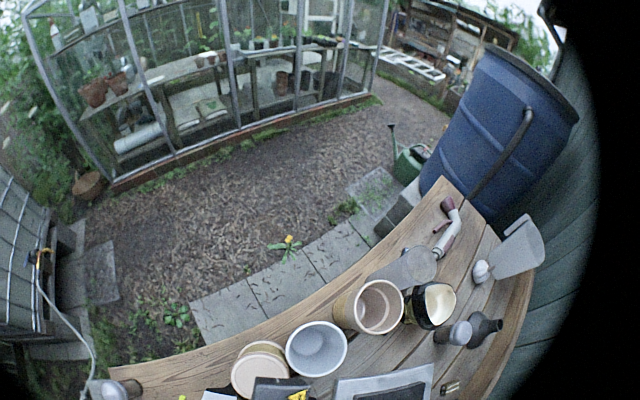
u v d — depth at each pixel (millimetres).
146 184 1552
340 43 1945
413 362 175
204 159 1769
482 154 455
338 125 2084
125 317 810
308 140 1903
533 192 347
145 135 1454
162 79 1218
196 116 1705
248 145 1835
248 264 1127
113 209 1384
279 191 1504
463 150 554
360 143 1863
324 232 1258
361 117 2206
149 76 1357
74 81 2111
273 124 1945
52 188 1548
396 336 223
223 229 1293
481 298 209
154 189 1536
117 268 1037
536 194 315
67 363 397
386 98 2626
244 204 1432
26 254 495
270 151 1812
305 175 1603
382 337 228
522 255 248
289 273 1079
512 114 287
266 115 2234
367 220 1290
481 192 488
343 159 1712
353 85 2617
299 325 267
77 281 895
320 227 1281
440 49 3182
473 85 463
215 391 121
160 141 1546
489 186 447
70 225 1228
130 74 1288
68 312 697
